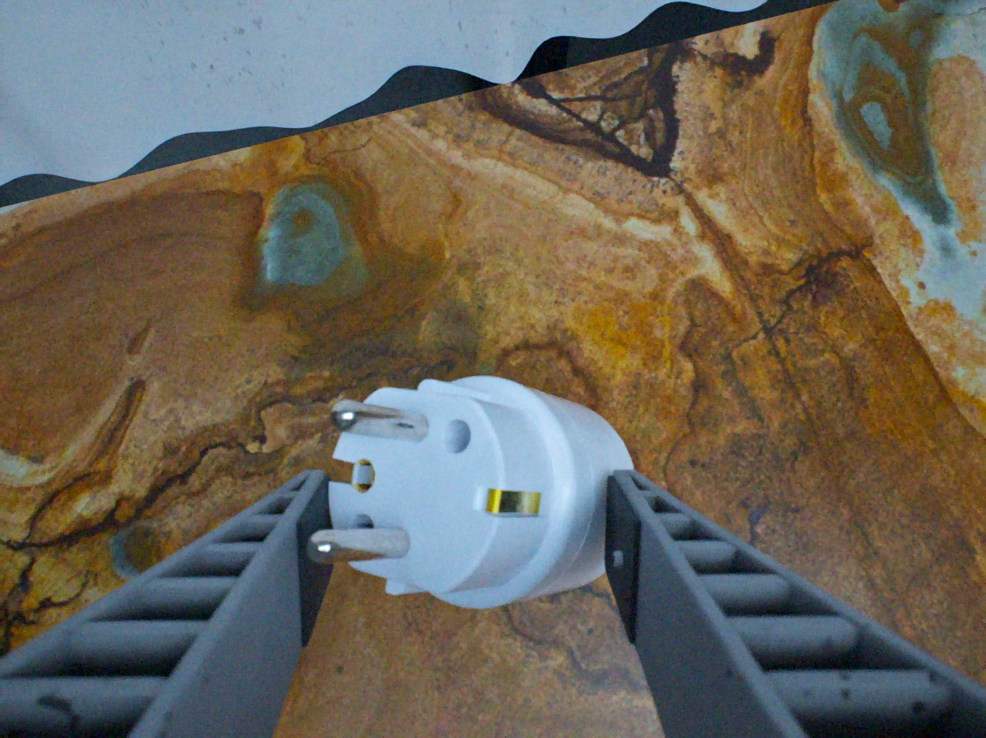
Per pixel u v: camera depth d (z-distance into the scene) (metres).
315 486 0.127
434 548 0.118
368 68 0.549
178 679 0.070
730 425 0.486
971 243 0.526
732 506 0.469
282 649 0.104
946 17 0.591
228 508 0.472
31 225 0.540
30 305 0.519
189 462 0.482
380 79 0.570
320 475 0.132
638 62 0.580
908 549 0.459
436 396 0.123
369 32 0.524
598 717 0.431
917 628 0.444
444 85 1.300
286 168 0.553
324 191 0.546
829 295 0.515
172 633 0.079
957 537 0.461
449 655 0.442
